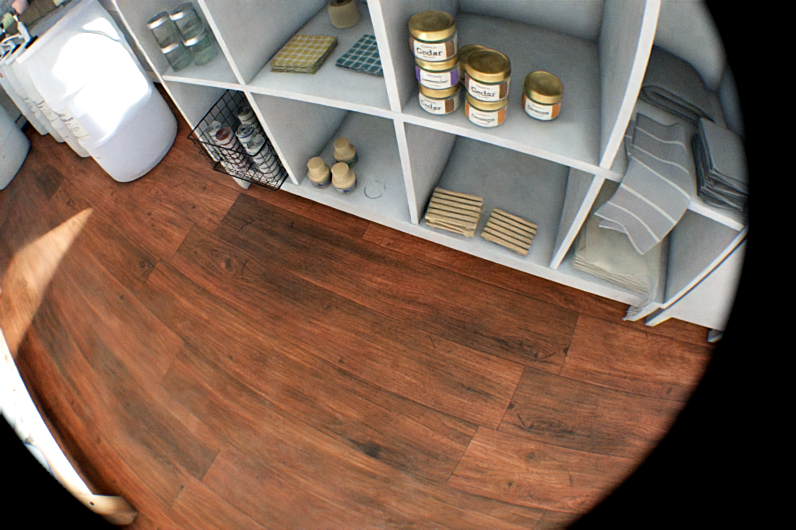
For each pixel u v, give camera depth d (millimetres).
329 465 778
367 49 749
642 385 644
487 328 910
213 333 1084
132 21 808
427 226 916
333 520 668
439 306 984
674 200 401
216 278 1202
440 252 1078
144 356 1074
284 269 1167
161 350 1078
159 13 835
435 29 485
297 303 1089
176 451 850
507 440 708
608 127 445
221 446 851
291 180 1105
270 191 1367
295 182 1082
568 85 582
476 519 585
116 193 1607
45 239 1583
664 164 429
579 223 597
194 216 1388
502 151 989
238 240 1273
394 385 883
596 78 577
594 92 558
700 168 383
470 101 550
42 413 955
